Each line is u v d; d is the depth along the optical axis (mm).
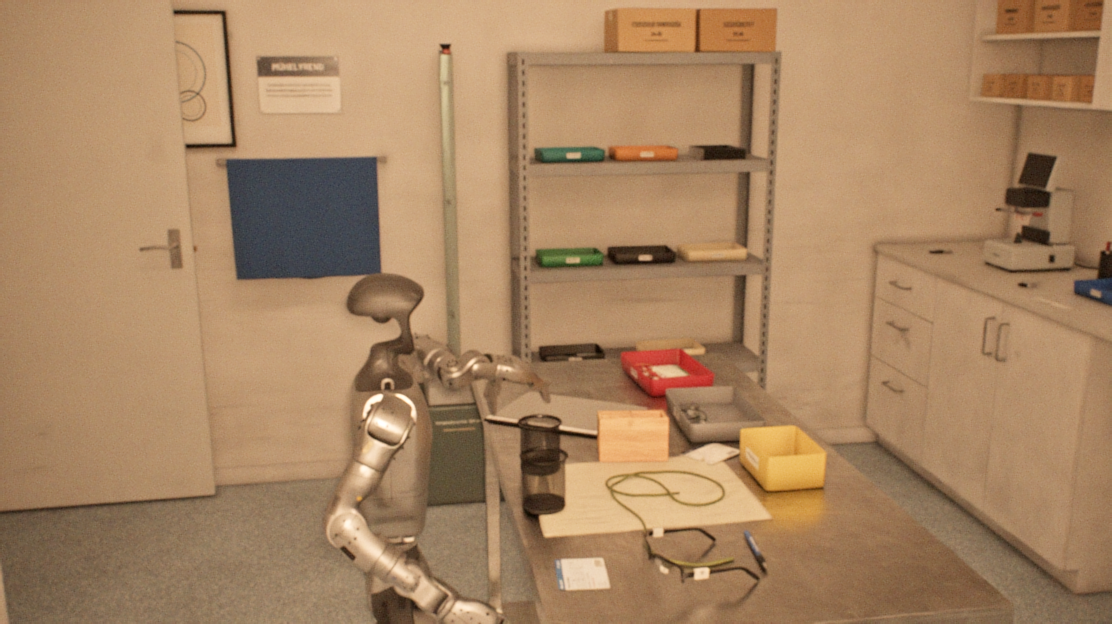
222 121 3958
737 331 4518
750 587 1627
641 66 4188
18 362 3923
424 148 4120
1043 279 3810
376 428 1769
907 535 1802
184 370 4045
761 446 2131
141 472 4107
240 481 4306
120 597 3407
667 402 2437
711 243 4323
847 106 4374
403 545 1973
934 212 4554
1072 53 4123
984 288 3705
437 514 4013
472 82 4091
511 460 2141
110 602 3376
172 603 3368
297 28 3936
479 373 2149
